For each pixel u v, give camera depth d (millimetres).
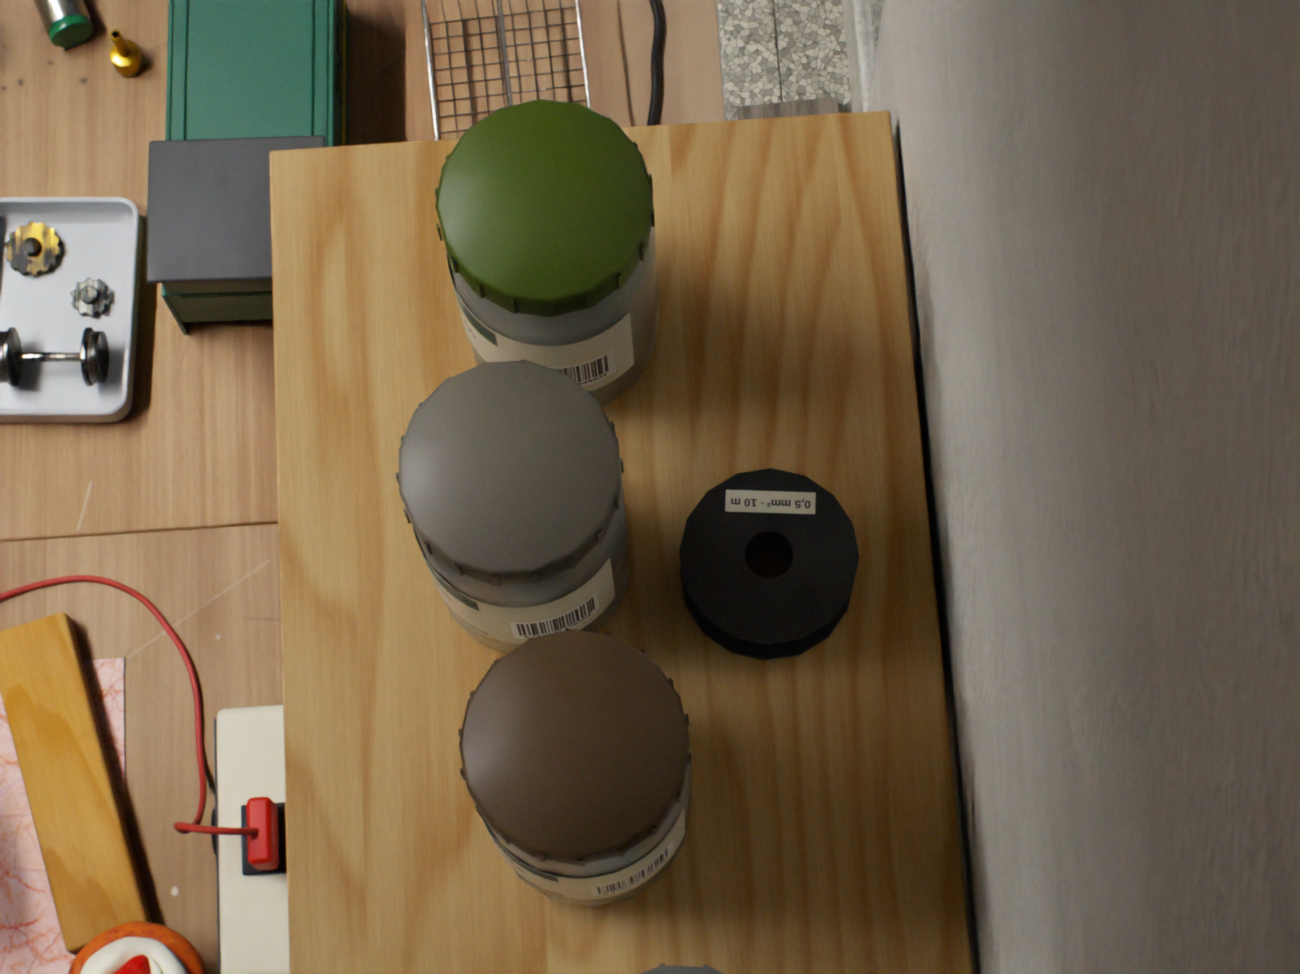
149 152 1427
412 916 699
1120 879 464
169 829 1429
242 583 1466
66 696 1430
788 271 747
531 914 698
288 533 729
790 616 697
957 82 621
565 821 609
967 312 631
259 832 1247
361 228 753
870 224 751
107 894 1400
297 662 719
